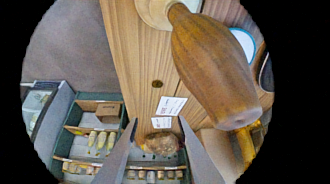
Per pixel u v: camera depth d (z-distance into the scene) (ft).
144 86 0.851
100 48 3.807
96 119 5.882
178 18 0.183
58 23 3.044
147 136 1.711
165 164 4.599
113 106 5.292
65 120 4.666
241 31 0.448
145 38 0.560
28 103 4.406
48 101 4.015
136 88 0.872
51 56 4.009
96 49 3.836
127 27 0.517
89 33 3.373
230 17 0.452
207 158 0.232
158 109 1.109
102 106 5.306
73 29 3.242
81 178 4.106
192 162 0.239
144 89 0.880
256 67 0.668
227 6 0.416
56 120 4.384
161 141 1.541
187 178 3.436
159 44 0.584
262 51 0.566
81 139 5.176
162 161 4.674
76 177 4.105
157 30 0.527
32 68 4.456
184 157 3.926
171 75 0.757
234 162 1.224
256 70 0.689
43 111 3.724
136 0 0.408
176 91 0.895
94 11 2.870
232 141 1.891
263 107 1.101
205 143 1.402
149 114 1.217
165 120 1.311
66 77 4.945
